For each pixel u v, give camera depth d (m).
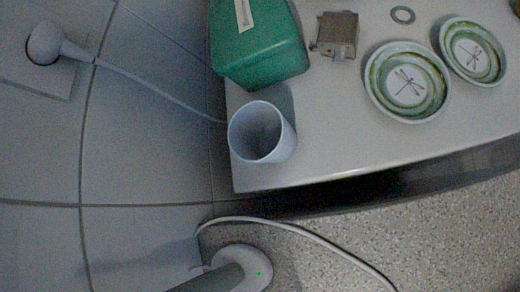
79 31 0.145
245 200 0.414
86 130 0.161
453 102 0.176
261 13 0.204
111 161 0.182
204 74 0.371
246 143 0.238
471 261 0.134
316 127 0.238
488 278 0.118
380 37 0.220
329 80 0.240
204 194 0.308
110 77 0.192
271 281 0.218
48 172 0.118
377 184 0.935
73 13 0.142
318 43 0.223
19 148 0.095
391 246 0.175
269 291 0.217
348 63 0.233
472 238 0.139
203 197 0.305
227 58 0.211
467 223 0.145
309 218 0.216
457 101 0.174
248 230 0.241
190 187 0.285
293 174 0.240
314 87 0.246
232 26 0.218
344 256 0.188
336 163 0.223
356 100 0.224
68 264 0.113
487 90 0.157
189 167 0.292
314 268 0.202
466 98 0.169
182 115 0.299
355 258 0.185
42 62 0.109
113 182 0.180
